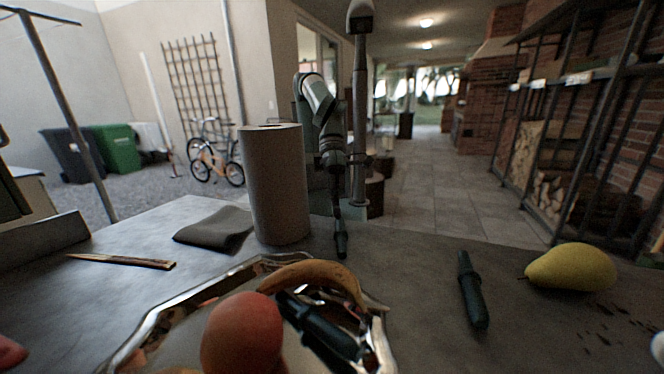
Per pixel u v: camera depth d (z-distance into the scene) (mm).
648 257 1188
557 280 314
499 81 4123
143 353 260
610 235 1651
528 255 403
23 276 408
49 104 3937
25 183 1457
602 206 1626
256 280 371
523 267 376
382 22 4866
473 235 2004
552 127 2235
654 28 1704
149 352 264
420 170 3877
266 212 438
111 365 240
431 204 2620
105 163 4387
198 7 3544
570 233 1747
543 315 294
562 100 2737
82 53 4239
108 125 4087
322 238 479
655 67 1317
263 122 3819
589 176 1995
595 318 288
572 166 2142
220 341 202
